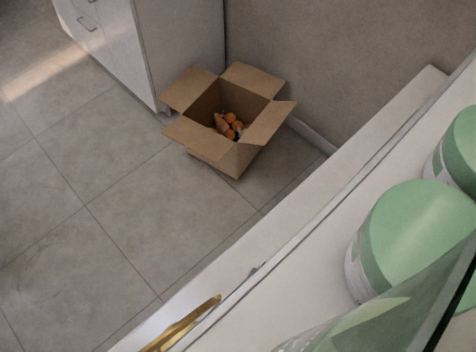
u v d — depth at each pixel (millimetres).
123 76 2048
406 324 60
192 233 1715
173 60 1822
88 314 1514
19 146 2009
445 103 262
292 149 1960
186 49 1835
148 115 2104
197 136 1619
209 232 1717
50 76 2316
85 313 1517
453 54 1080
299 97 1840
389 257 150
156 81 1833
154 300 1550
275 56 1783
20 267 1625
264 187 1840
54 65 2374
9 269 1619
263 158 1932
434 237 154
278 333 180
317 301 188
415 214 161
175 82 1792
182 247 1679
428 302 59
